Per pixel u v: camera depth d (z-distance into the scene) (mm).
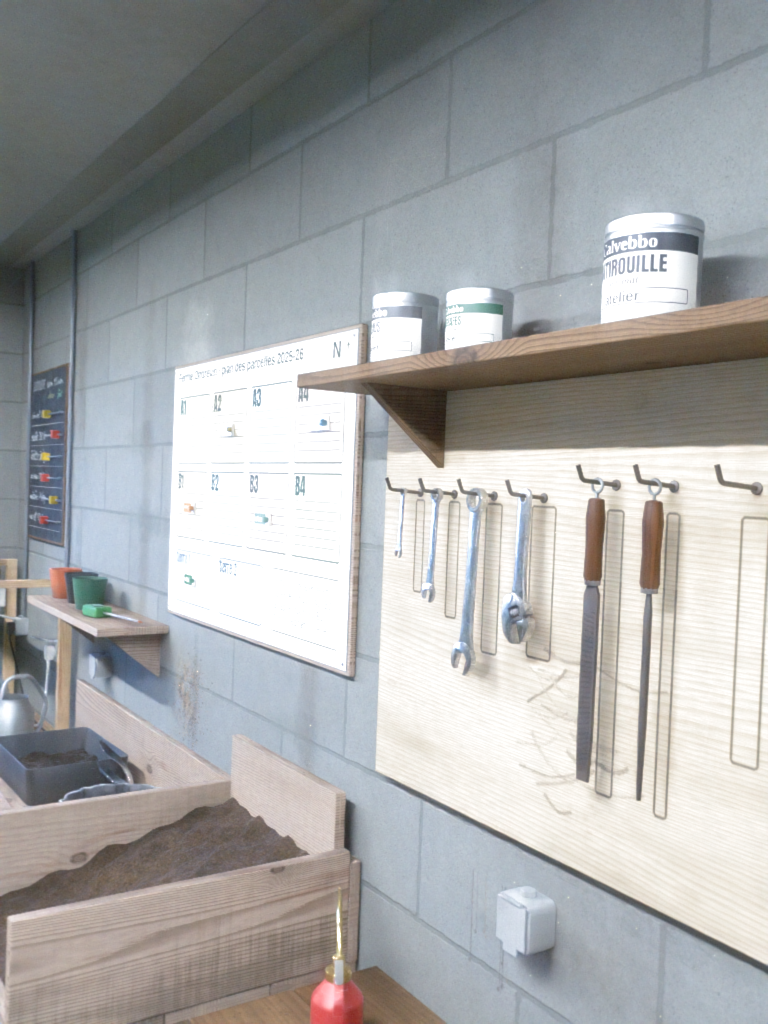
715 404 1077
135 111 2222
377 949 1679
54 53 1936
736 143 1087
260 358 2066
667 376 1134
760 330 869
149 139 2394
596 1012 1246
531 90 1377
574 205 1300
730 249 1089
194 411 2374
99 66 1988
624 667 1183
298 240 1964
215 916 1568
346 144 1809
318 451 1847
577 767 1193
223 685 2244
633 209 1213
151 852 1872
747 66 1077
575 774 1251
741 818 1041
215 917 1568
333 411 1801
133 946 1494
